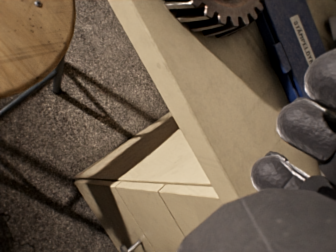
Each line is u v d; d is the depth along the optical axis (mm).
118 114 990
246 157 232
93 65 967
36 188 820
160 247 516
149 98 1066
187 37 217
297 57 263
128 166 615
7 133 801
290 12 268
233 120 230
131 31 211
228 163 221
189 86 211
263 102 254
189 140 229
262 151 243
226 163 219
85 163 905
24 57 404
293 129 83
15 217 782
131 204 510
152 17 202
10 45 397
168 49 206
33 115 844
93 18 993
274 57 264
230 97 232
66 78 912
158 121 1018
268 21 257
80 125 914
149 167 518
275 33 253
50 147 856
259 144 243
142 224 524
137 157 650
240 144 231
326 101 67
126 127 999
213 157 217
